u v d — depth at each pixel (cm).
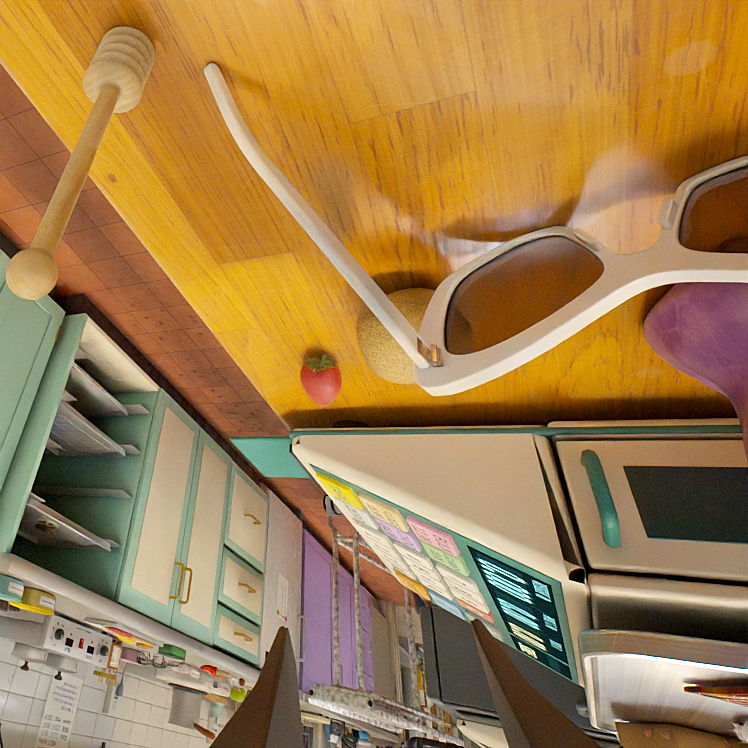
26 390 174.8
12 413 168.9
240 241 27.1
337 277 27.7
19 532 197.1
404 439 34.6
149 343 225.2
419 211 23.5
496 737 61.9
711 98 17.6
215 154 23.4
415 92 19.5
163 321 210.6
